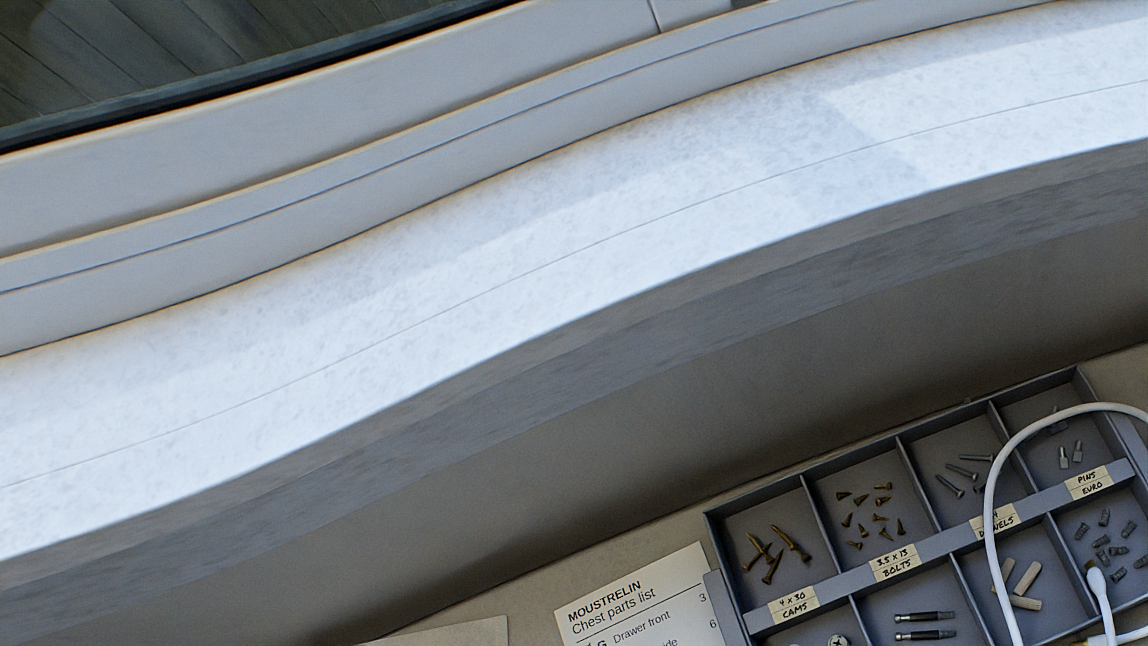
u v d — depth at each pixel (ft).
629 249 1.035
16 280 0.948
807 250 1.075
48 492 0.963
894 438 1.772
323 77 0.873
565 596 1.770
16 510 0.955
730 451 1.885
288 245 1.047
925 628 1.702
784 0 1.017
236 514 1.157
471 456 1.413
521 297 1.021
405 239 1.077
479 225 1.074
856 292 1.371
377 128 0.958
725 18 1.010
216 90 0.855
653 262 1.025
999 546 1.752
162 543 1.145
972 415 1.830
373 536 1.508
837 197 1.046
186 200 0.944
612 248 1.038
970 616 1.707
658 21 0.989
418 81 0.923
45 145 0.845
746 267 1.058
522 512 1.720
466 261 1.052
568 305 1.010
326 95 0.892
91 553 0.985
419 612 1.975
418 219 1.089
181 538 1.153
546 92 1.006
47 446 0.987
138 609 1.369
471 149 1.039
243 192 0.949
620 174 1.087
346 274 1.062
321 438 0.972
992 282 1.595
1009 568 1.714
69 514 0.950
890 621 1.710
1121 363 1.900
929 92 1.113
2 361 1.040
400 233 1.082
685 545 1.796
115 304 1.024
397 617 1.941
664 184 1.073
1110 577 1.721
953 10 1.139
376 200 1.044
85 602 1.213
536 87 0.991
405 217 1.093
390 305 1.036
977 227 1.307
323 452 1.000
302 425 0.978
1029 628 1.693
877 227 1.083
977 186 1.068
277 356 1.020
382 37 0.875
